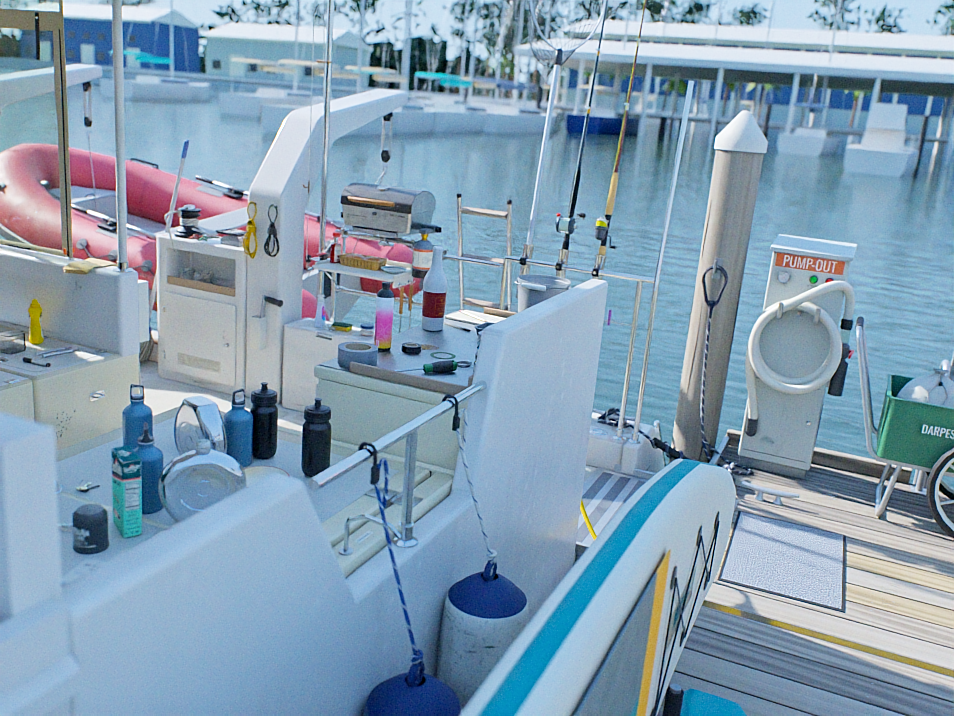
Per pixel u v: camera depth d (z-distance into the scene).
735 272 4.364
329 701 1.770
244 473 1.982
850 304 4.100
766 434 4.378
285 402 4.700
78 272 3.835
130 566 1.211
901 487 4.369
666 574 1.865
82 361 3.737
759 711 2.587
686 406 4.583
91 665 1.144
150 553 1.249
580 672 1.350
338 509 2.127
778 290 4.211
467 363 2.685
